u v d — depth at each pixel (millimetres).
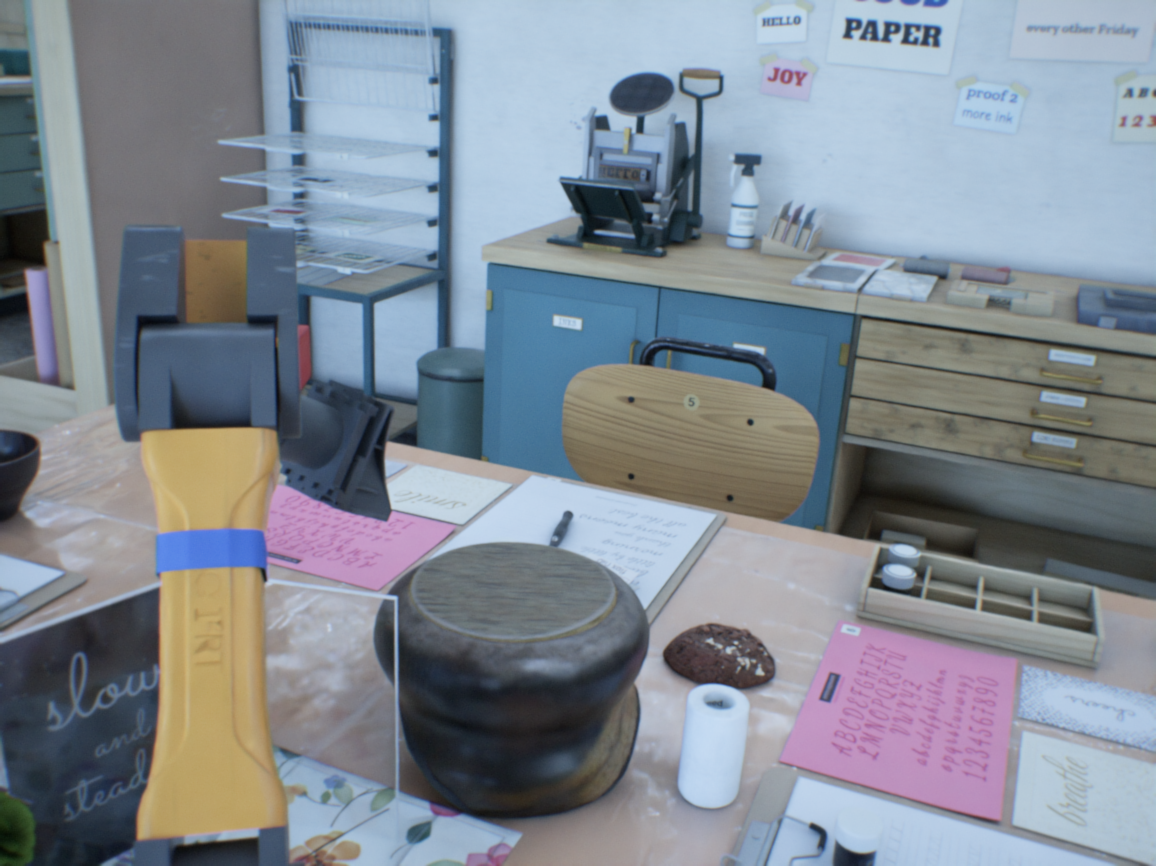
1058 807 820
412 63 3176
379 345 3613
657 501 1306
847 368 2504
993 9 2654
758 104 2928
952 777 848
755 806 801
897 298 2412
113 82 2934
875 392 2491
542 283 2717
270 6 3384
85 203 2920
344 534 1184
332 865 726
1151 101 2587
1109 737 909
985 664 1005
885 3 2736
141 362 564
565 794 781
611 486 1693
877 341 2454
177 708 528
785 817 779
